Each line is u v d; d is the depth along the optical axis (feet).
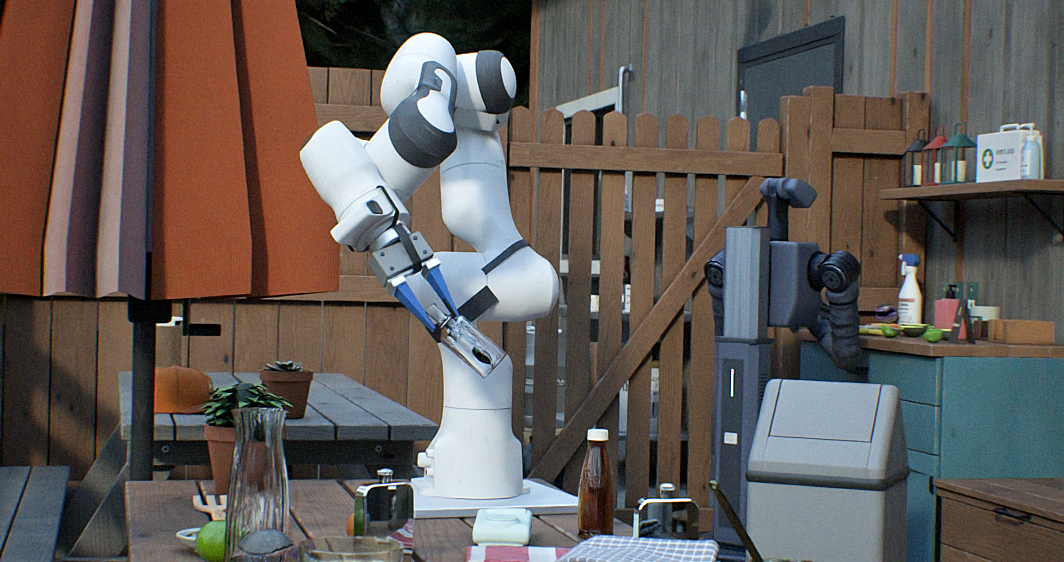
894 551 14.571
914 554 17.870
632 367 20.617
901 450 14.746
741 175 20.960
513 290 9.019
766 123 21.090
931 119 21.651
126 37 10.396
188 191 10.645
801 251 17.726
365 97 19.890
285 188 10.808
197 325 11.386
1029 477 17.667
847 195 21.370
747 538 5.389
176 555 7.344
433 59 8.719
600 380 20.551
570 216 20.511
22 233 10.780
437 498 8.941
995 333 18.359
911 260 20.731
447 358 9.052
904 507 14.960
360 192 7.737
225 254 10.582
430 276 7.769
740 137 21.011
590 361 36.693
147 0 10.717
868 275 21.457
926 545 17.557
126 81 10.288
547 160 20.308
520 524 7.783
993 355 17.546
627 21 34.587
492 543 7.763
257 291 10.823
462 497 8.945
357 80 19.864
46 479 17.388
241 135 10.663
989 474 17.556
